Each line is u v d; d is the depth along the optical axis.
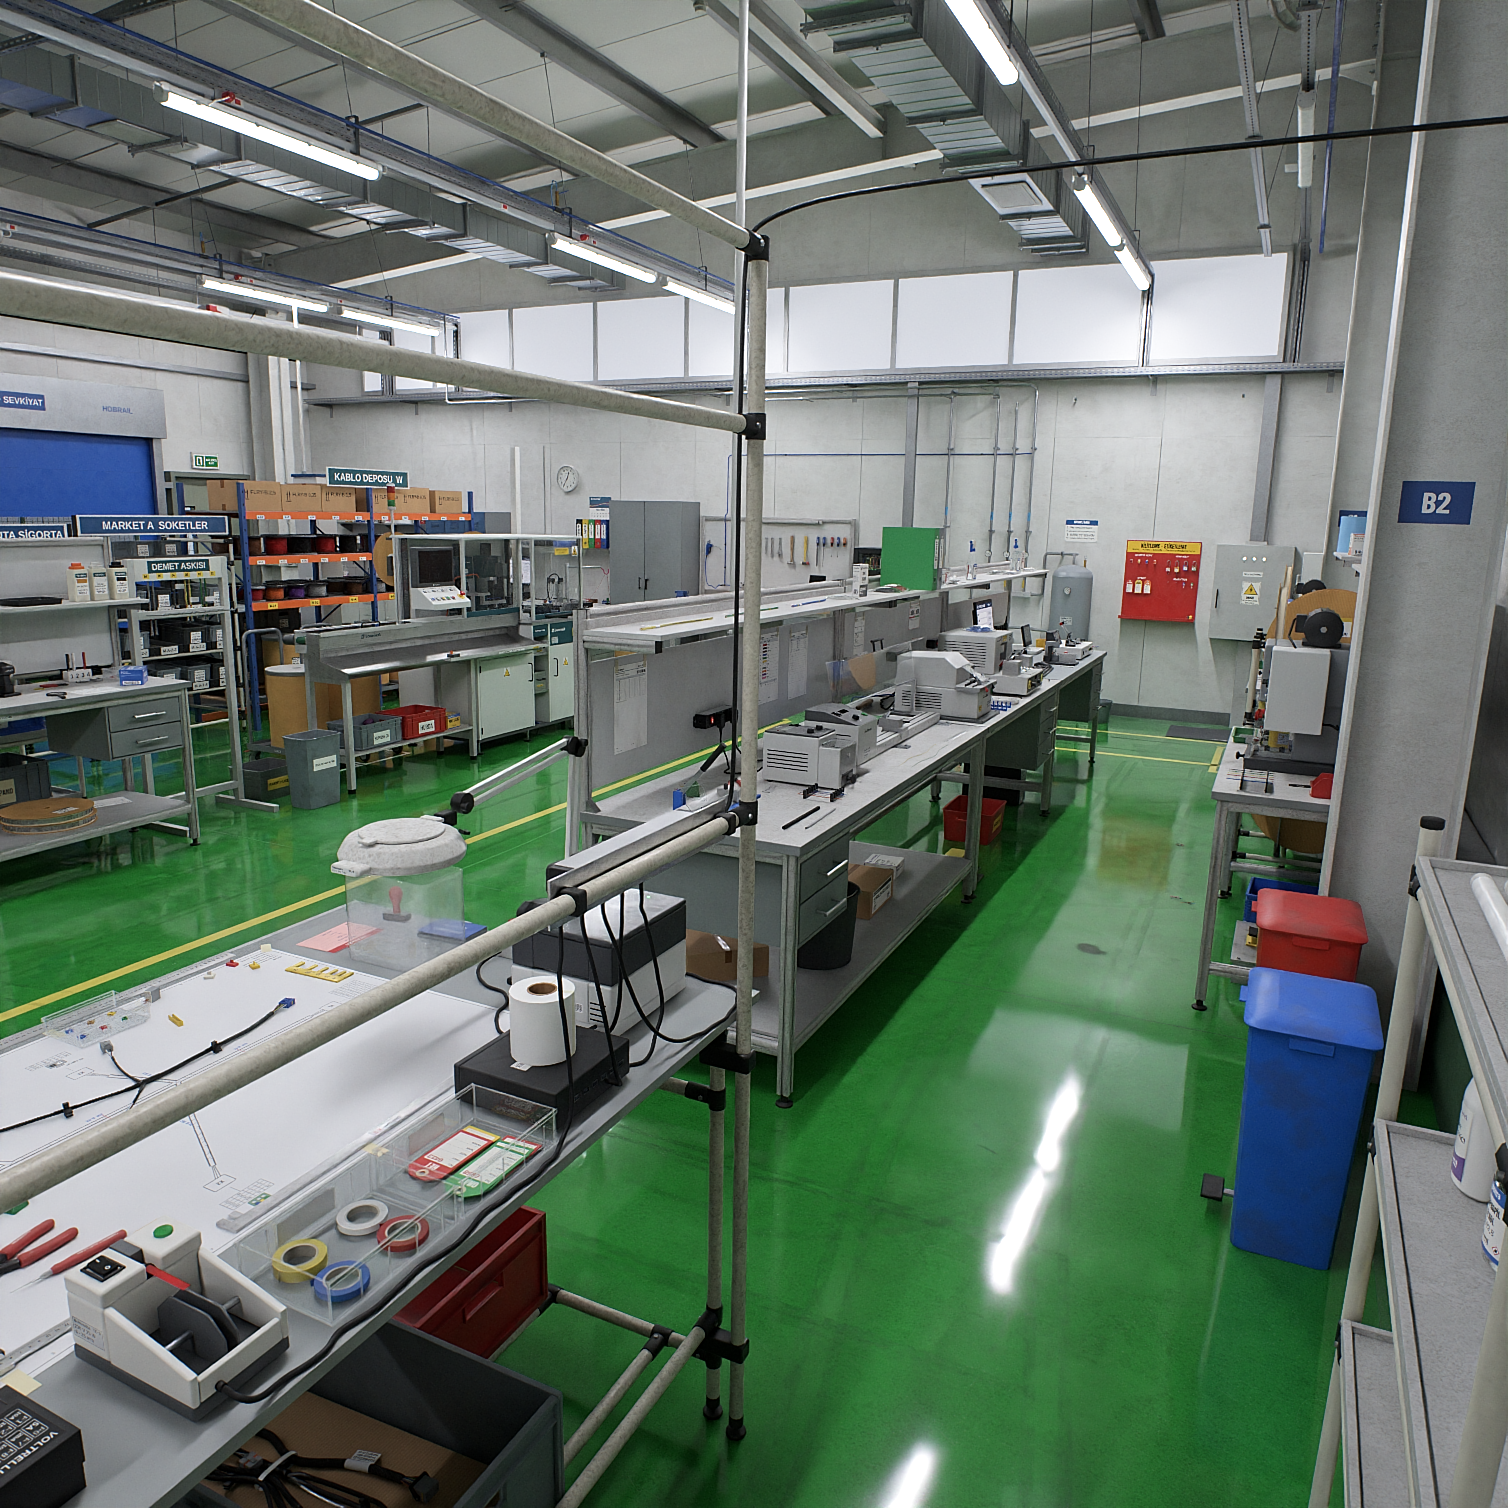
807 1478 2.106
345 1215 1.383
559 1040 1.671
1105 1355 2.436
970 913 5.200
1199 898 5.468
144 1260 1.173
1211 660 10.186
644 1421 2.234
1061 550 10.599
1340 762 3.539
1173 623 10.274
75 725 5.563
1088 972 4.541
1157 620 10.144
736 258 4.260
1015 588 10.857
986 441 10.723
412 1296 1.286
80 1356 1.140
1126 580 10.375
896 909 4.597
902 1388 2.334
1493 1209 1.273
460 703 8.299
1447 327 3.315
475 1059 1.683
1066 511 10.514
